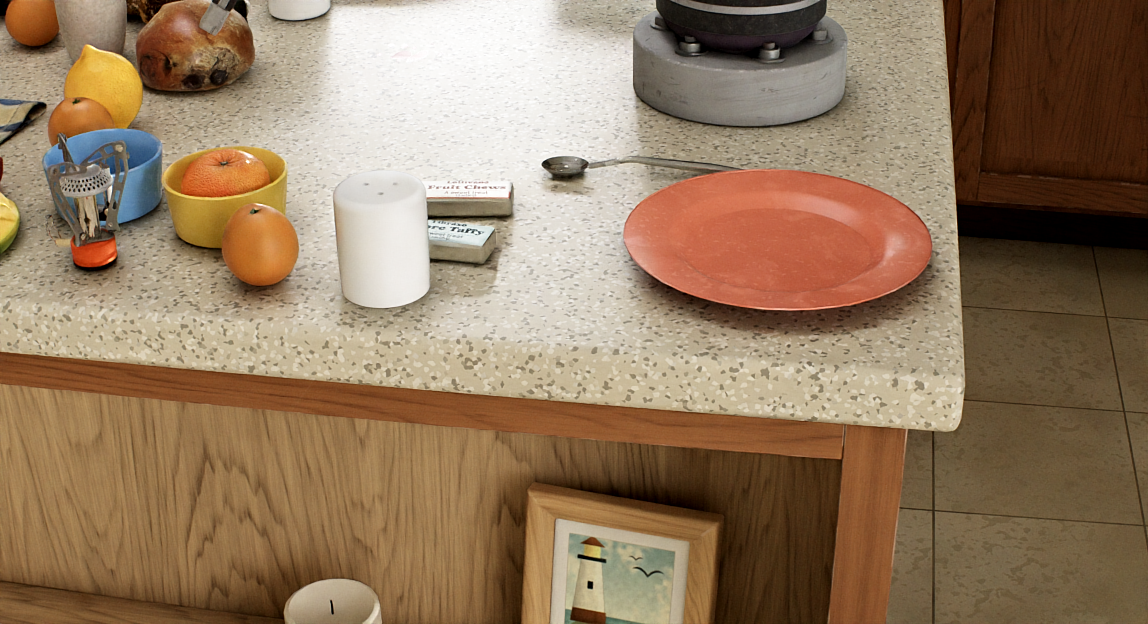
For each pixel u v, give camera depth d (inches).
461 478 53.25
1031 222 122.70
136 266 43.98
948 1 112.93
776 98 50.87
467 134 51.06
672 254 43.10
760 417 41.02
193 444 54.50
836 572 42.83
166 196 44.71
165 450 54.84
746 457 51.06
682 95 51.40
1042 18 111.53
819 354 39.67
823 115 52.04
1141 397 104.60
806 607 53.38
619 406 41.56
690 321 41.09
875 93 53.59
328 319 41.40
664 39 52.70
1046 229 122.75
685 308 41.65
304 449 53.79
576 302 41.98
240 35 54.80
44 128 52.23
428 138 50.85
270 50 57.68
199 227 44.33
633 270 43.39
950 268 43.31
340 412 43.10
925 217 45.86
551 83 54.53
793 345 40.04
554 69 55.60
